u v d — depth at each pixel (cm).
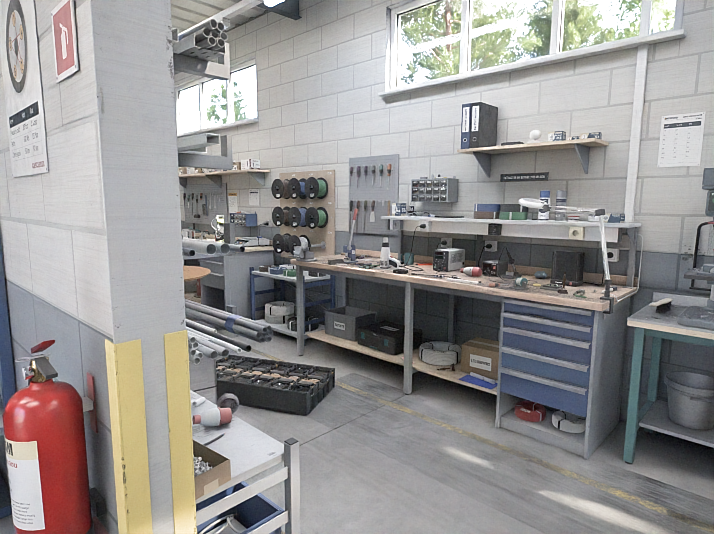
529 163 330.1
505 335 283.6
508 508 216.4
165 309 102.4
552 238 300.0
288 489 154.9
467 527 203.5
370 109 427.1
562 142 286.3
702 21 256.1
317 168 484.5
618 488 232.1
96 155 92.7
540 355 269.2
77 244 107.2
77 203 103.9
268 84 527.8
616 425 298.2
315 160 485.2
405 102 399.2
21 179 139.3
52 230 120.9
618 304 272.9
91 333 106.2
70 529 101.9
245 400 322.3
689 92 263.2
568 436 269.7
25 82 123.4
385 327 398.1
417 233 403.7
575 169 309.1
